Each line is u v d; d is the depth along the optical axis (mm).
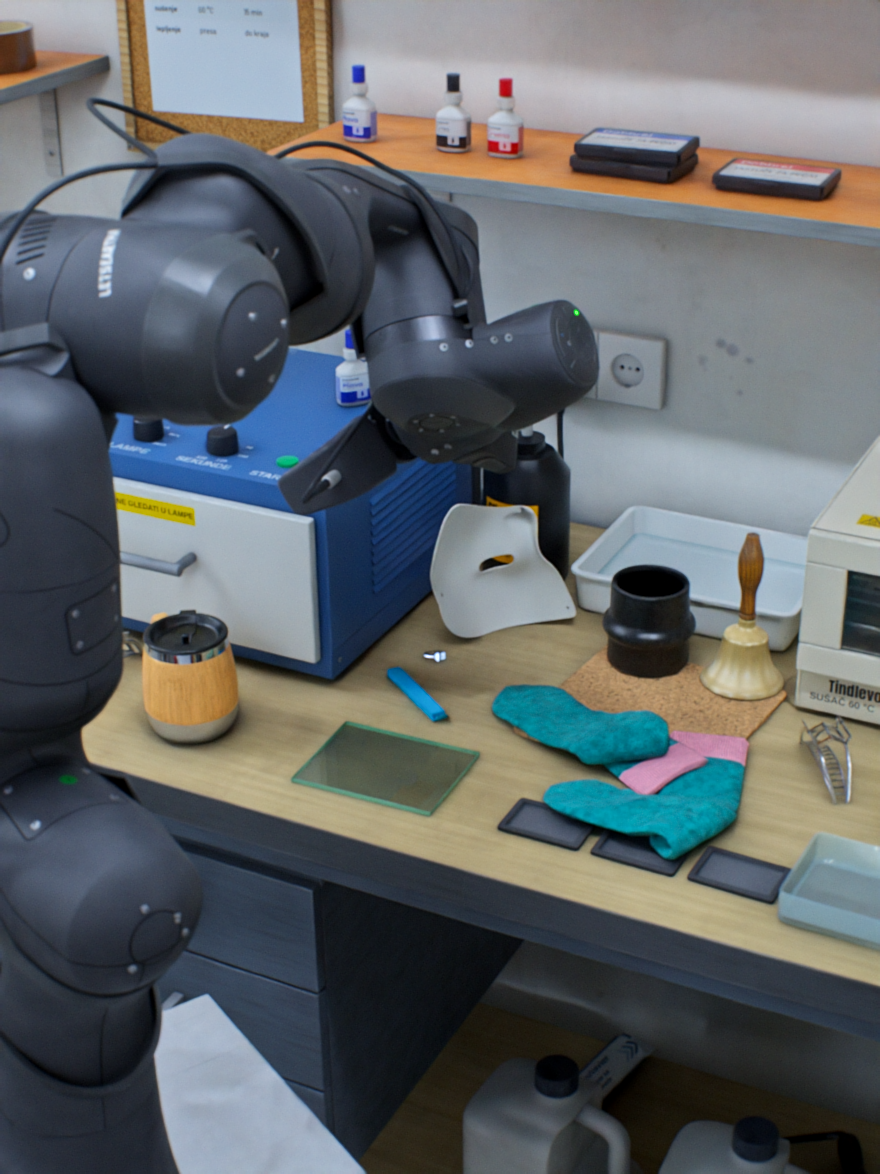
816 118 1869
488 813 1651
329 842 1633
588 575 1957
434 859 1589
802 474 2043
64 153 2319
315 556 1789
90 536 1016
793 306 1966
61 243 1032
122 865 1036
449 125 1906
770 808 1651
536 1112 1947
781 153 1901
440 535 1867
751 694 1807
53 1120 1165
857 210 1715
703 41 1889
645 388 2071
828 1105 2400
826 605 1718
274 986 1792
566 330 1410
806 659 1752
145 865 1043
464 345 1376
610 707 1802
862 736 1757
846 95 1845
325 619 1822
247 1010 1825
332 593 1811
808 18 1829
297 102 2123
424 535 1974
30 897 1044
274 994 1797
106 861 1036
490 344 1386
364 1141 1939
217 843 1755
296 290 1146
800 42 1843
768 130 1897
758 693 1808
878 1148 2225
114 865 1035
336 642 1839
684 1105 2300
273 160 1129
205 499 1813
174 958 1071
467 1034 2427
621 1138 1939
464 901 1589
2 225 1063
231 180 1082
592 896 1539
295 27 2083
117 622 1062
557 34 1958
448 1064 2375
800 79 1859
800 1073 2399
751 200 1747
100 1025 1131
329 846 1635
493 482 1988
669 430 2096
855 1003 1446
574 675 1859
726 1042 2433
